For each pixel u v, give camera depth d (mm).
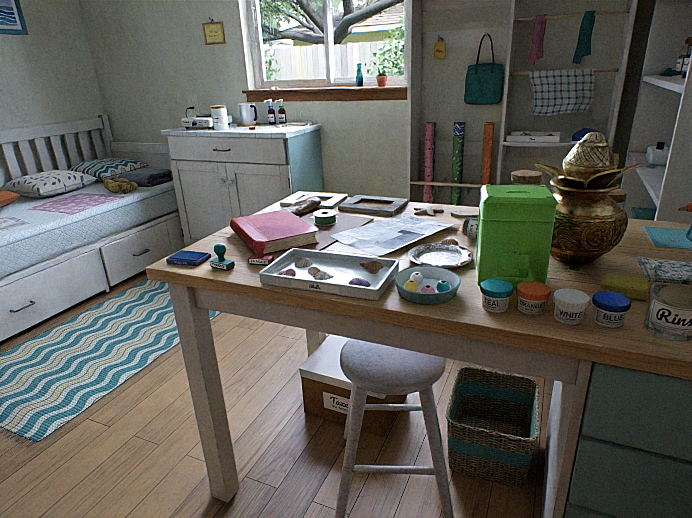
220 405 1284
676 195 1307
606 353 733
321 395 1650
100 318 2457
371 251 1142
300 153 2752
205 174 2925
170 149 2960
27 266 2318
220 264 1068
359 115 2818
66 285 2496
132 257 2873
